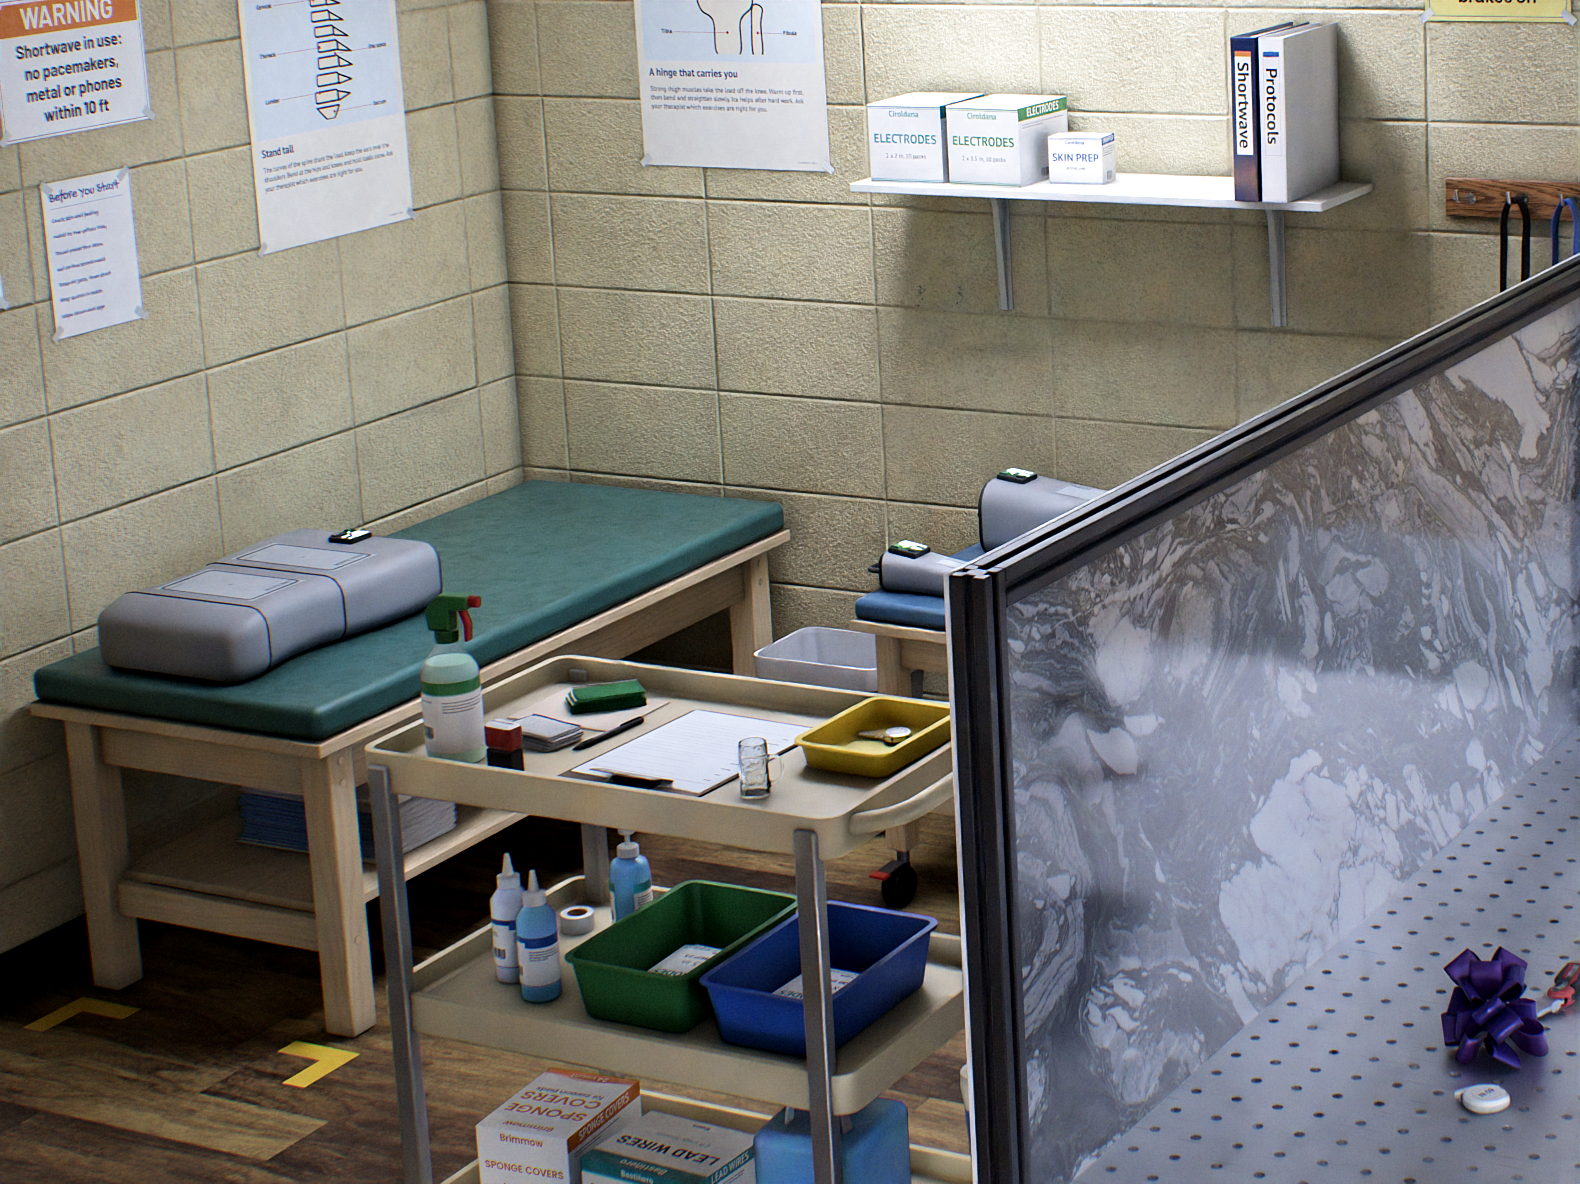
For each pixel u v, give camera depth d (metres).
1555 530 4.471
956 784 2.983
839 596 6.536
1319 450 3.697
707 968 4.164
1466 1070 3.479
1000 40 6.088
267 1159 4.959
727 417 6.573
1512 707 4.360
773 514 6.465
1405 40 5.705
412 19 6.424
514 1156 4.349
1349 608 3.812
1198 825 3.468
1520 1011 3.520
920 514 6.402
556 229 6.675
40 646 5.613
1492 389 4.203
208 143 5.915
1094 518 3.124
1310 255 5.881
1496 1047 3.471
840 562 6.517
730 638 6.689
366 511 6.393
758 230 6.439
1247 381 5.996
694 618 6.307
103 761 5.577
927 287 6.281
